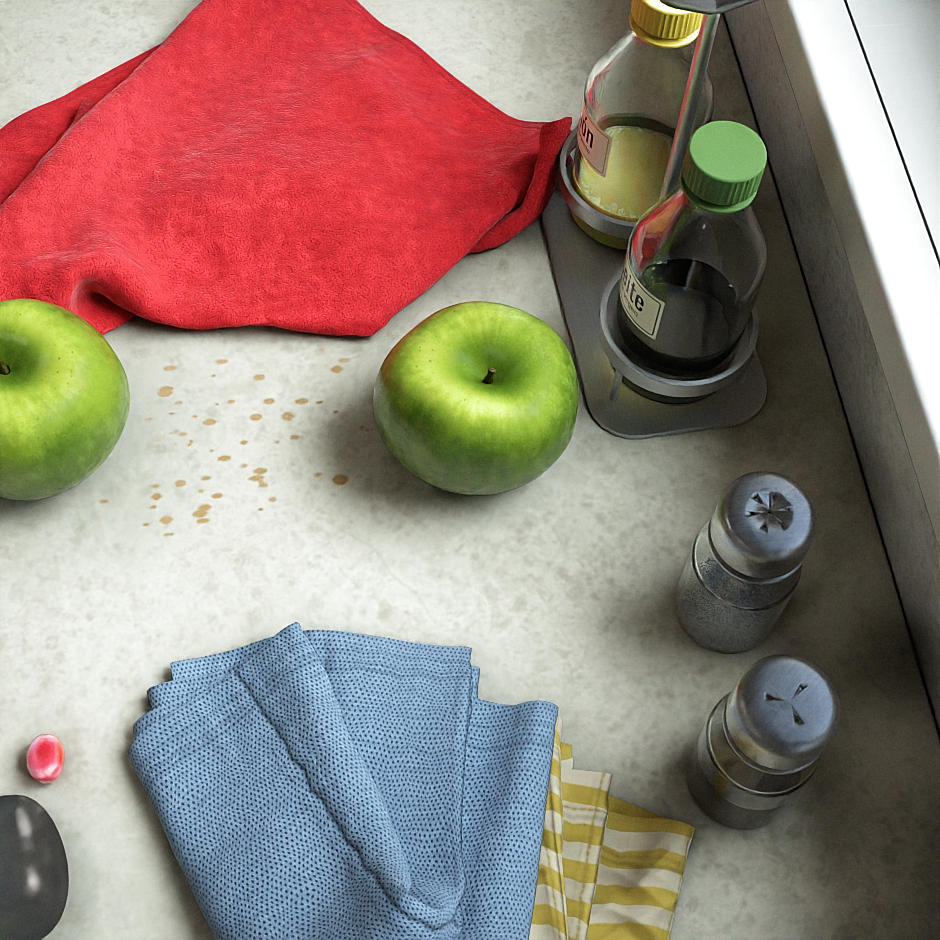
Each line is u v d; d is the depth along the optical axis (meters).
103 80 0.733
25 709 0.586
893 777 0.587
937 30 0.604
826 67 0.592
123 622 0.604
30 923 0.540
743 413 0.658
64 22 0.753
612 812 0.574
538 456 0.597
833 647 0.612
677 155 0.608
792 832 0.575
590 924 0.553
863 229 0.557
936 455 0.514
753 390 0.664
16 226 0.654
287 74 0.732
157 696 0.582
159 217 0.675
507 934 0.520
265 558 0.620
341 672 0.584
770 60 0.714
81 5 0.759
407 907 0.500
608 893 0.559
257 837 0.544
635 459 0.649
